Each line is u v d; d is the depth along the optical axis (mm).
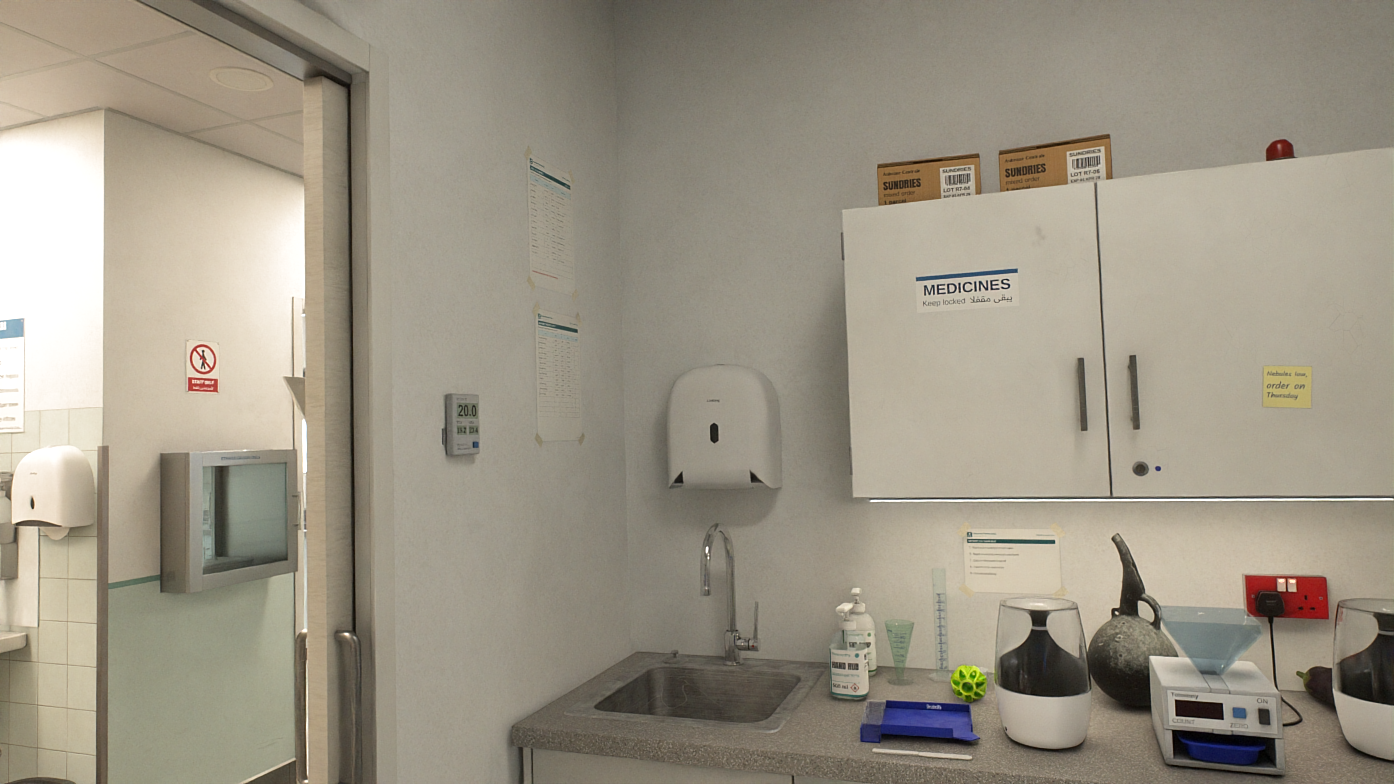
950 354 1784
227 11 1239
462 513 1662
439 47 1659
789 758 1562
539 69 2018
